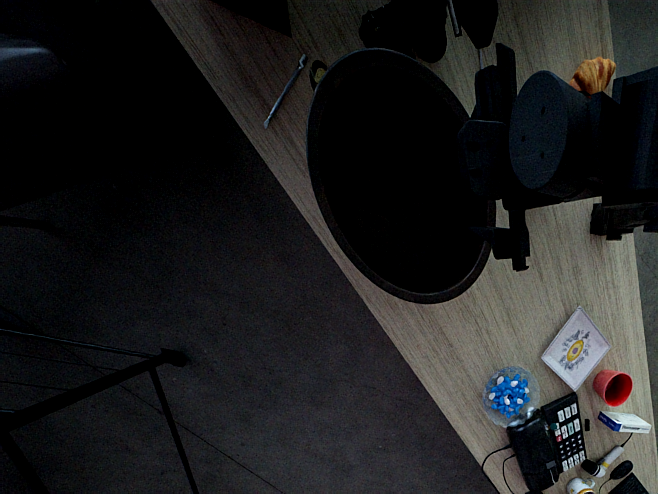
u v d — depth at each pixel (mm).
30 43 498
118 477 1465
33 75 510
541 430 926
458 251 531
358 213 465
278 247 1195
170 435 1436
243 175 1065
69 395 837
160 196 1032
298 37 452
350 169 435
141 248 1083
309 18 446
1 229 968
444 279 541
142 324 1194
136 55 876
